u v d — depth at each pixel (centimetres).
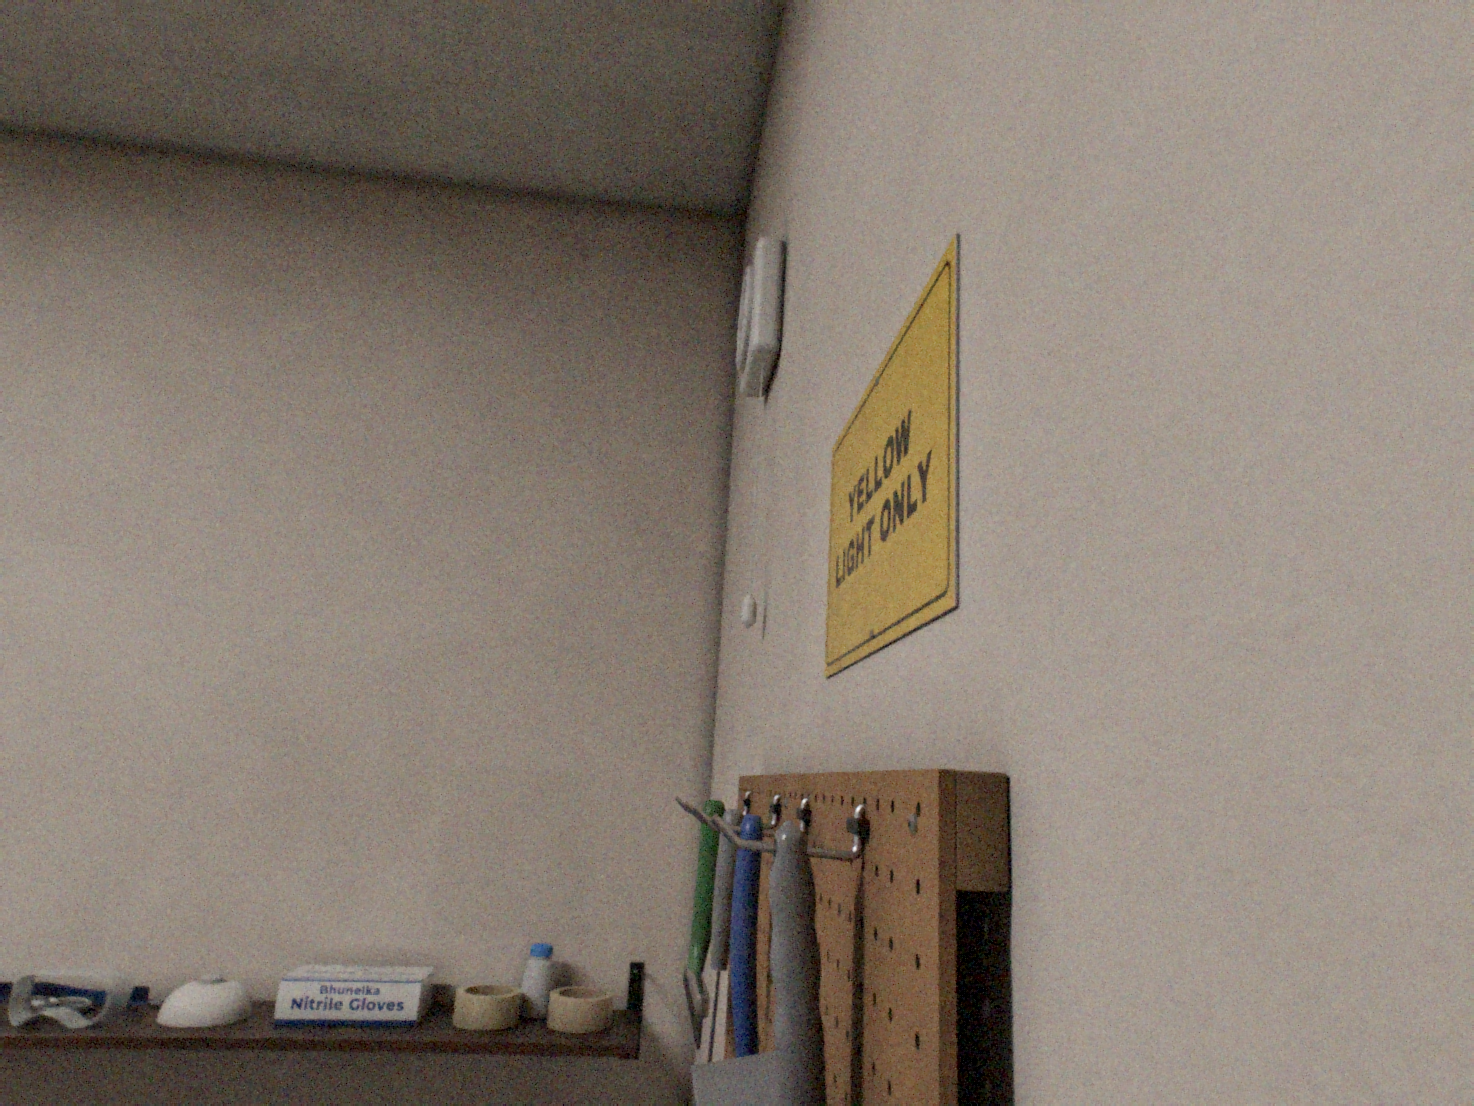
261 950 164.5
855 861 44.8
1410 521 16.7
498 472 188.7
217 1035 141.3
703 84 169.4
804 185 106.5
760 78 167.3
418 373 191.9
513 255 200.2
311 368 189.8
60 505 178.6
